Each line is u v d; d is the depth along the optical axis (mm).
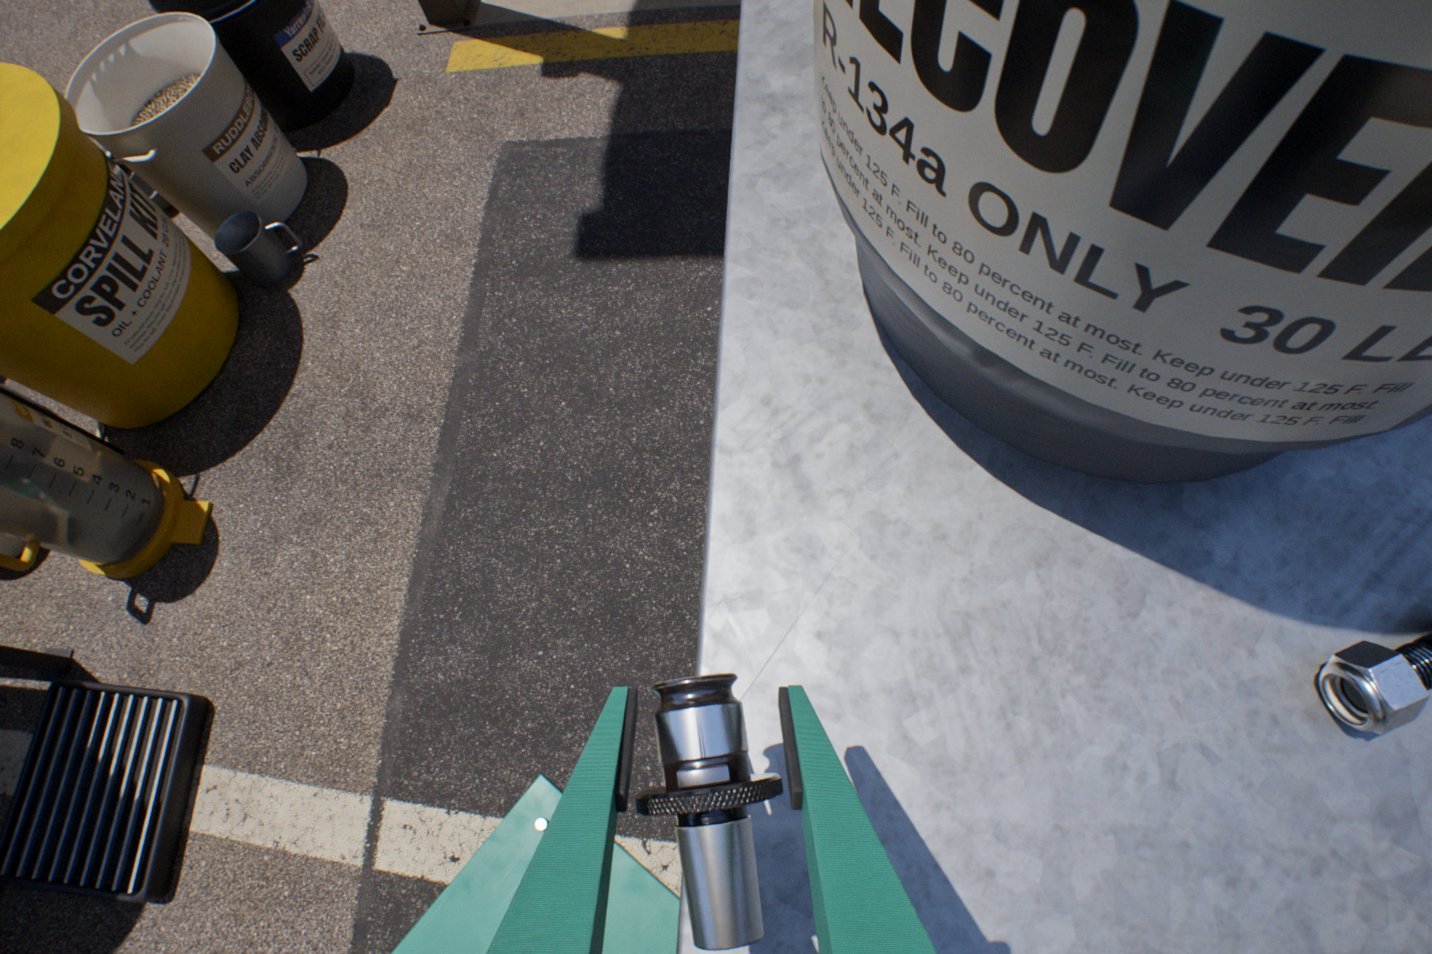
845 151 200
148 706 1192
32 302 1089
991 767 226
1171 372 164
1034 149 136
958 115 146
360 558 1285
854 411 271
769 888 221
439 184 1560
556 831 130
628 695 169
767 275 295
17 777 1217
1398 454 243
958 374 248
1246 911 203
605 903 125
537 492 1290
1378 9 87
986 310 184
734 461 270
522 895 116
